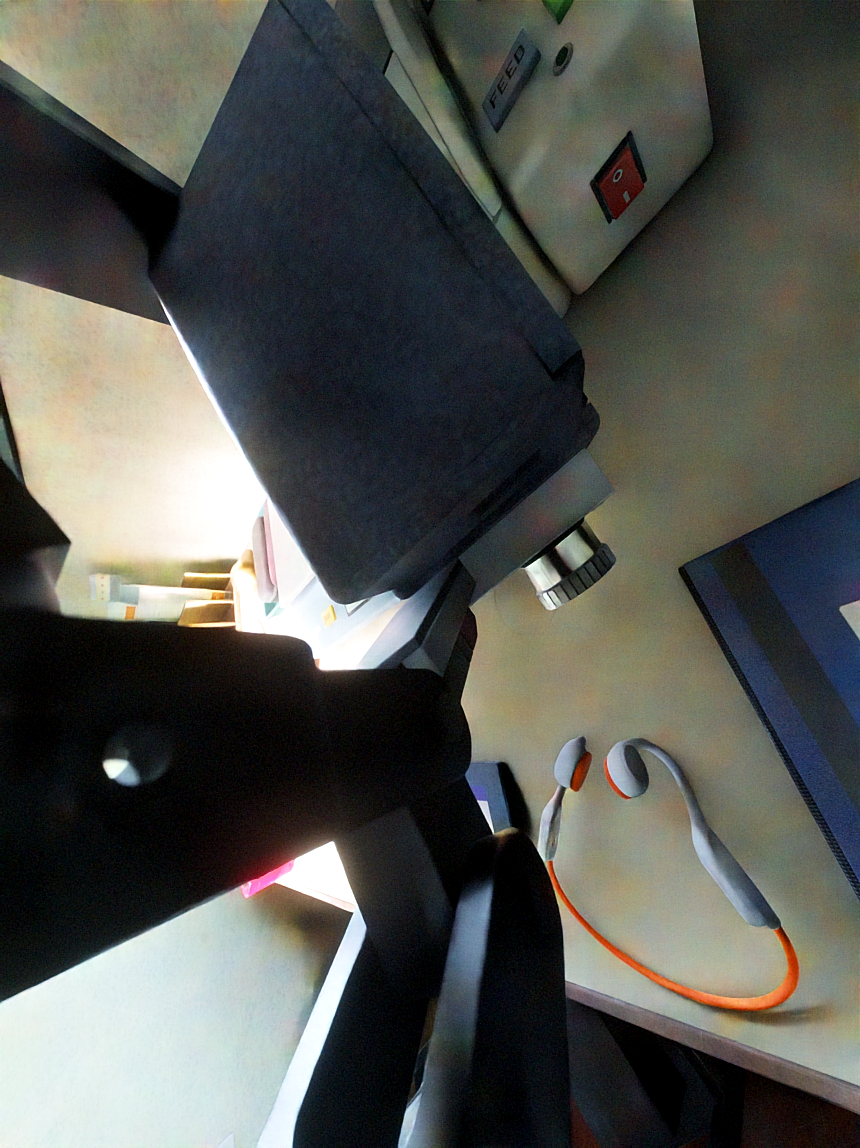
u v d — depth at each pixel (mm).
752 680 178
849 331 167
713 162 206
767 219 189
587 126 172
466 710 341
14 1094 849
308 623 530
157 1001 1043
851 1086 162
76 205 53
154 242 64
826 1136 685
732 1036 193
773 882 182
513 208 199
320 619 503
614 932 238
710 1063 675
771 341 187
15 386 464
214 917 1188
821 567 161
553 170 183
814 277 176
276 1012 1202
